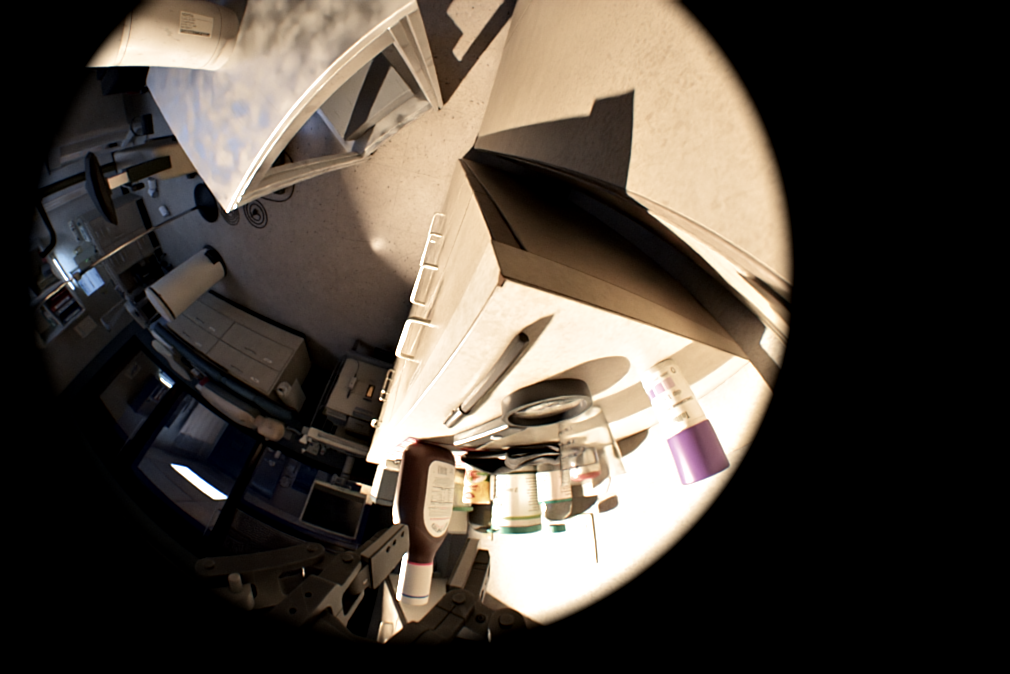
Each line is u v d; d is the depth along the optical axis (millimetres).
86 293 883
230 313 1721
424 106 612
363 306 1445
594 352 97
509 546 295
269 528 813
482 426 177
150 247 1571
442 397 154
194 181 1097
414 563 121
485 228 141
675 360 90
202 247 1500
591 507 203
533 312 88
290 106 185
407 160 864
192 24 73
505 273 85
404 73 549
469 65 591
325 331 1740
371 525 1059
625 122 64
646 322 79
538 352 104
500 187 310
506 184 378
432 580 327
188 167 581
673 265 255
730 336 111
